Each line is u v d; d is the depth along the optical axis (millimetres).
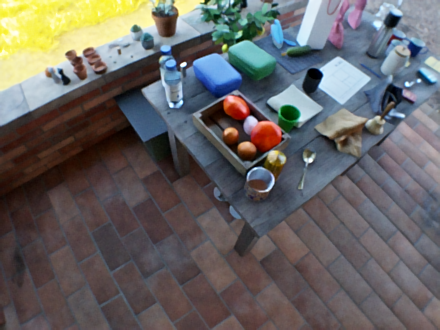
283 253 1552
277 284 1460
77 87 1455
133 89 1758
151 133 1532
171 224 1629
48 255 1501
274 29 1343
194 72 1200
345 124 1038
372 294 1422
